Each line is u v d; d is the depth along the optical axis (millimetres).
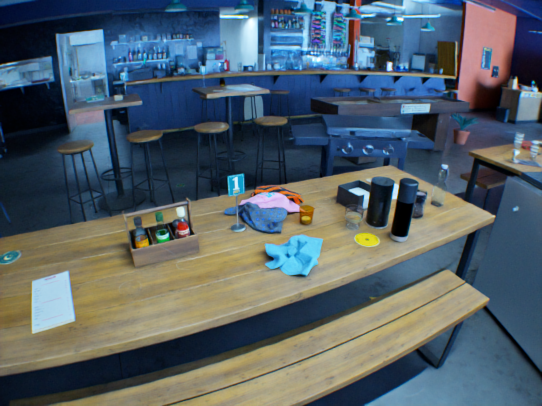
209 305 971
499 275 1726
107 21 6375
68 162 4538
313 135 2648
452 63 7494
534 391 1277
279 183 3781
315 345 1187
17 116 6233
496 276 1752
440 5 8156
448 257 2433
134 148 5101
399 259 1211
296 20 8046
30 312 877
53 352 754
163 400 952
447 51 7483
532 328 1431
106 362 1545
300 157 4636
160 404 937
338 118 2791
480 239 2655
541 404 1197
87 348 784
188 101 5401
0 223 2830
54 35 5977
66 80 6167
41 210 3114
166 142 5379
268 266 1147
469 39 7985
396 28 13575
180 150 4953
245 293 1025
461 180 3929
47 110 6512
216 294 1018
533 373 1379
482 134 6390
